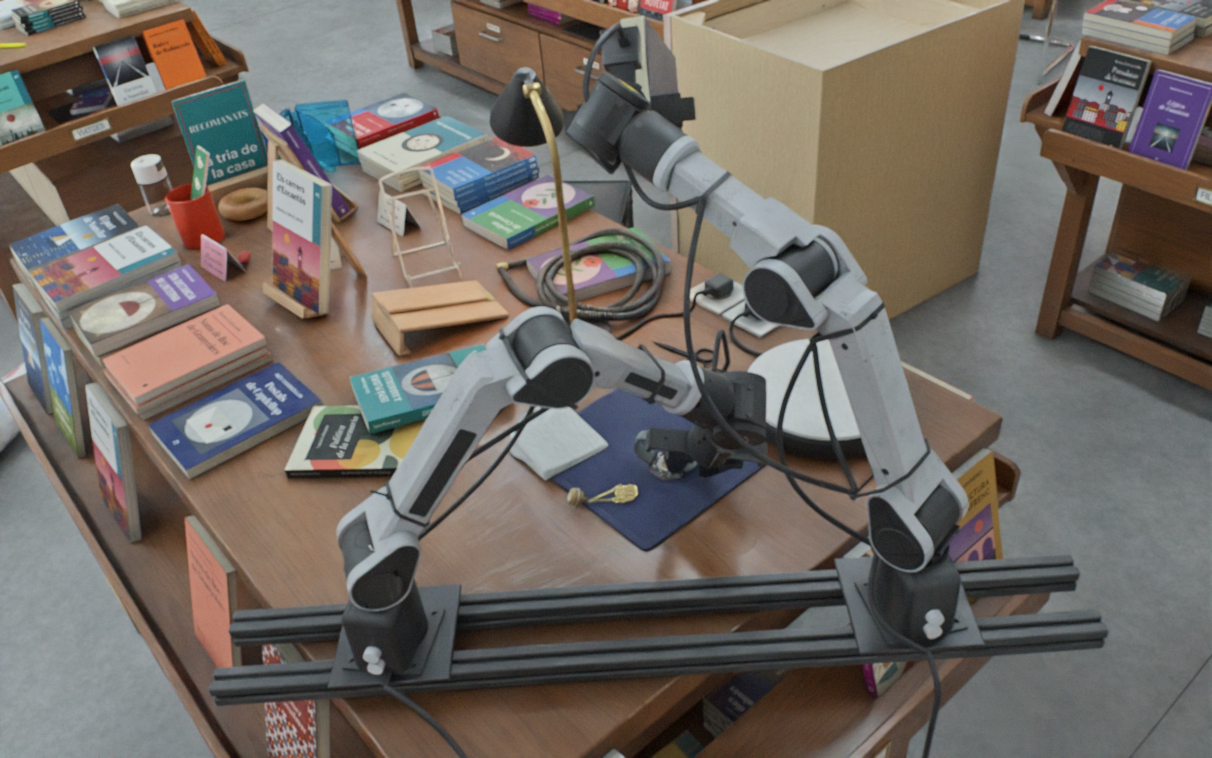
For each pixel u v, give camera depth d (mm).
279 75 5157
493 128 1423
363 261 1838
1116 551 2290
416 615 1074
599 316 1589
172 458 1434
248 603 1521
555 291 1640
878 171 2688
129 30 3116
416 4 5920
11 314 3499
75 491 1754
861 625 1072
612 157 1015
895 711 1242
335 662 1088
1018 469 1563
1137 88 2331
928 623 1037
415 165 2048
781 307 929
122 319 1648
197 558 1377
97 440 1651
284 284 1736
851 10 3096
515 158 2014
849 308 917
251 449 1439
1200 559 2251
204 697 1393
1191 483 2436
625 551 1228
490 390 935
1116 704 1985
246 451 1437
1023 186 3650
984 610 1406
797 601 1133
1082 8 5044
